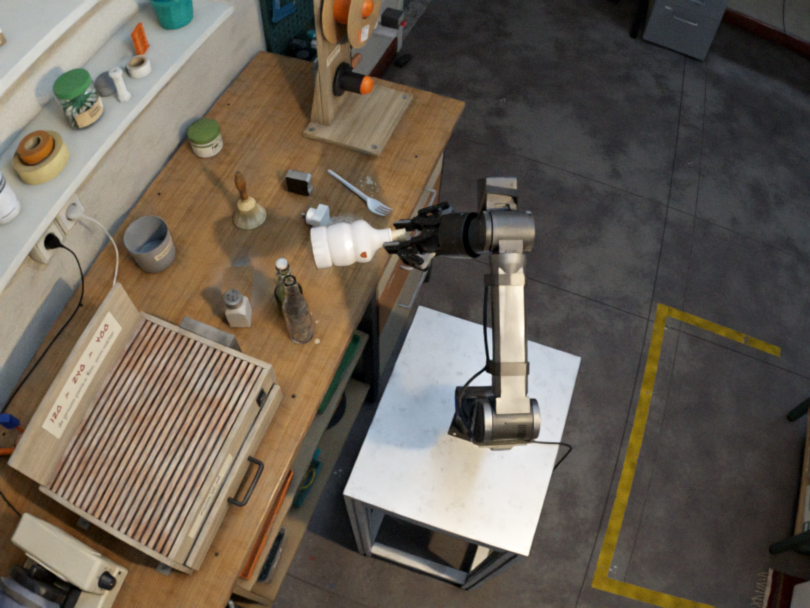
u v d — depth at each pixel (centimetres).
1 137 103.3
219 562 110.5
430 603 189.0
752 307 250.1
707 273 258.1
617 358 236.0
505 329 88.3
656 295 251.2
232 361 118.6
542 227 266.6
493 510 120.8
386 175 159.7
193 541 105.2
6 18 81.5
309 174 151.4
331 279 143.3
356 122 166.8
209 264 144.3
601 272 256.0
